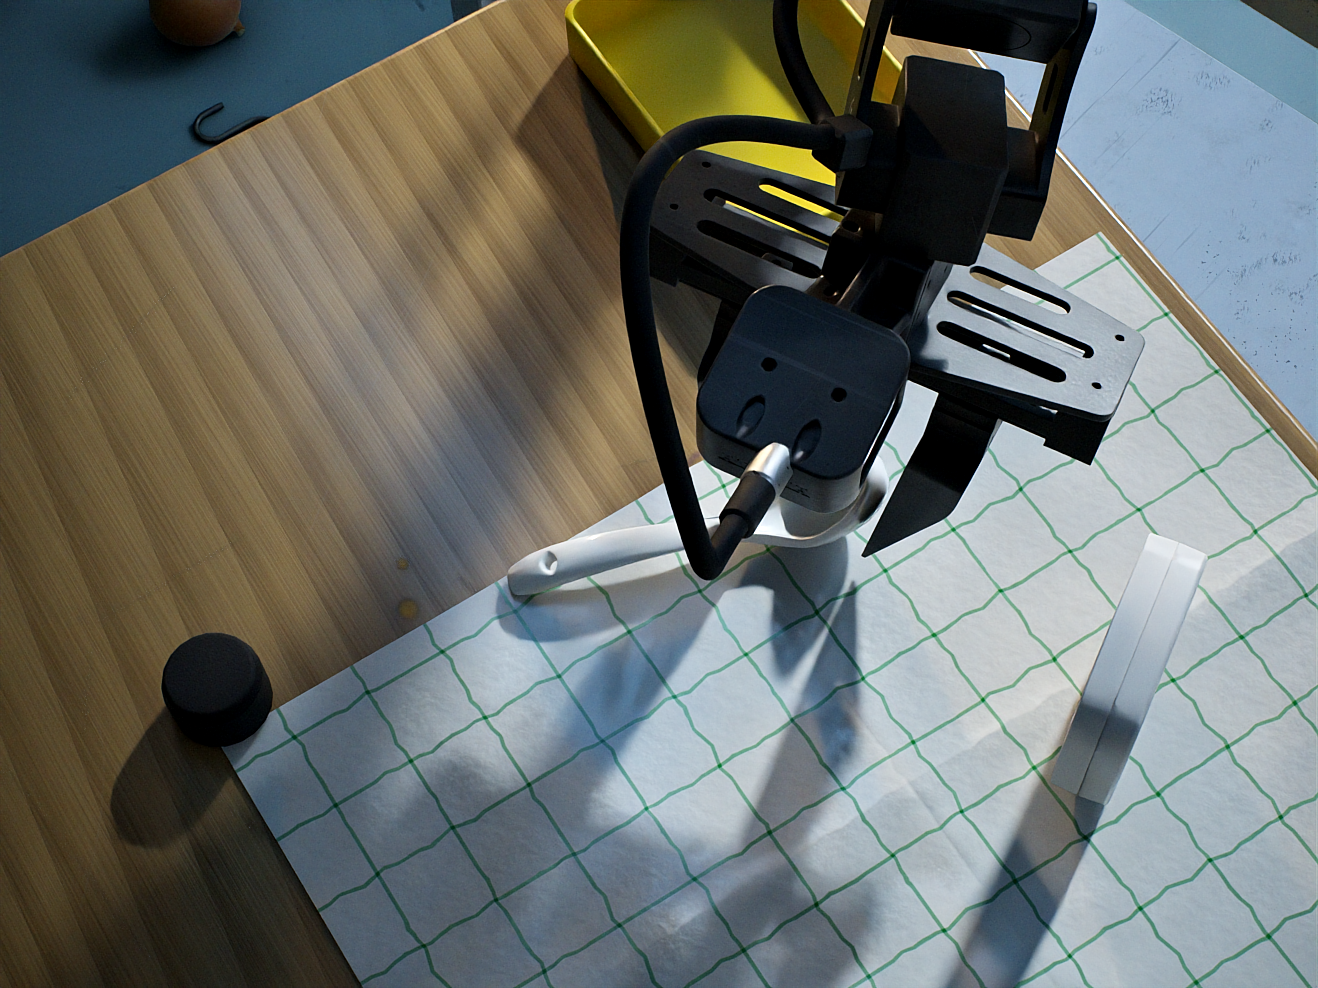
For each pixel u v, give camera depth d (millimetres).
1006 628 775
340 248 851
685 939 730
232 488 809
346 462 812
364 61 1940
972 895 733
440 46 890
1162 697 762
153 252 852
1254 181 1562
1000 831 743
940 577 784
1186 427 806
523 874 742
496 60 886
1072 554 786
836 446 607
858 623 777
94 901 745
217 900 743
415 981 729
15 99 1934
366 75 885
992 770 752
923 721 761
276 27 1958
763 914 733
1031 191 637
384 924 737
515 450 812
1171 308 828
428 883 743
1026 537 789
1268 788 747
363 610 787
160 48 1952
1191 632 771
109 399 826
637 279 545
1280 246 1538
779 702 765
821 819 746
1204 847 739
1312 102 1892
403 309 838
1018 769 753
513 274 843
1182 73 1602
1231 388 812
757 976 726
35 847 753
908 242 646
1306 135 1576
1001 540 789
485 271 844
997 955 725
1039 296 706
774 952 729
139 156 1905
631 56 881
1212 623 772
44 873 749
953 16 617
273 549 798
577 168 863
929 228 642
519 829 749
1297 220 1547
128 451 816
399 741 764
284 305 841
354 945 734
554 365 826
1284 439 804
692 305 835
